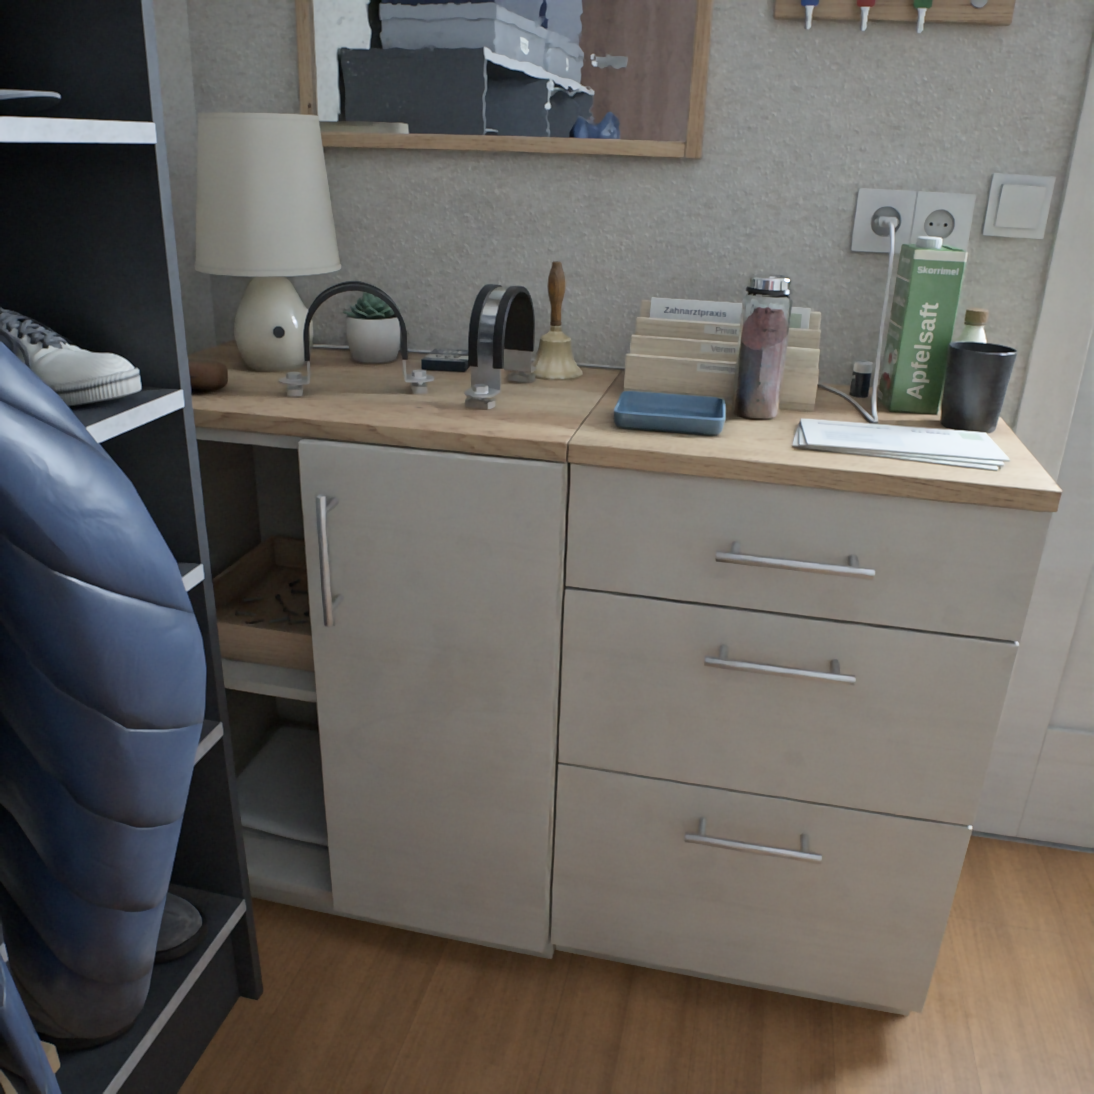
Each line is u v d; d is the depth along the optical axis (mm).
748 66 1271
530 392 1277
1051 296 1276
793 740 1147
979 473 1008
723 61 1275
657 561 1100
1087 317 1276
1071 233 1242
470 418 1145
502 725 1210
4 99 818
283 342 1329
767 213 1335
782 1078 1243
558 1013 1332
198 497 1049
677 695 1160
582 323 1453
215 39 1415
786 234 1340
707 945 1295
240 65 1421
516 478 1080
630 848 1262
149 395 966
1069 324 1284
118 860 671
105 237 948
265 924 1467
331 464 1126
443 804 1280
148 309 967
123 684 598
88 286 973
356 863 1357
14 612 559
